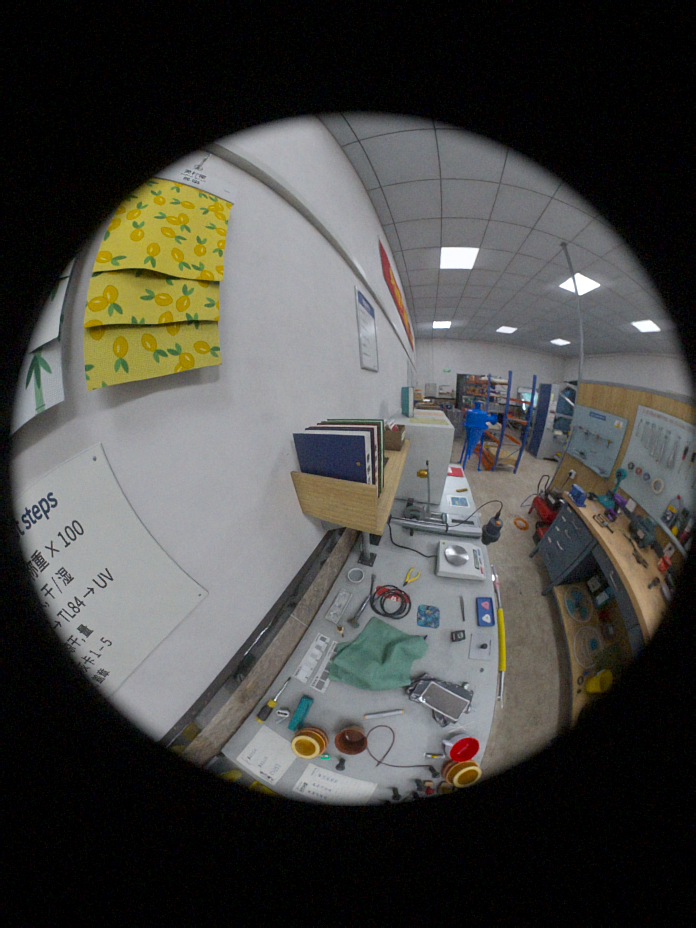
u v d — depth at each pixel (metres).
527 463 2.797
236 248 0.119
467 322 3.626
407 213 0.617
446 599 0.493
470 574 0.526
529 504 1.717
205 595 0.170
